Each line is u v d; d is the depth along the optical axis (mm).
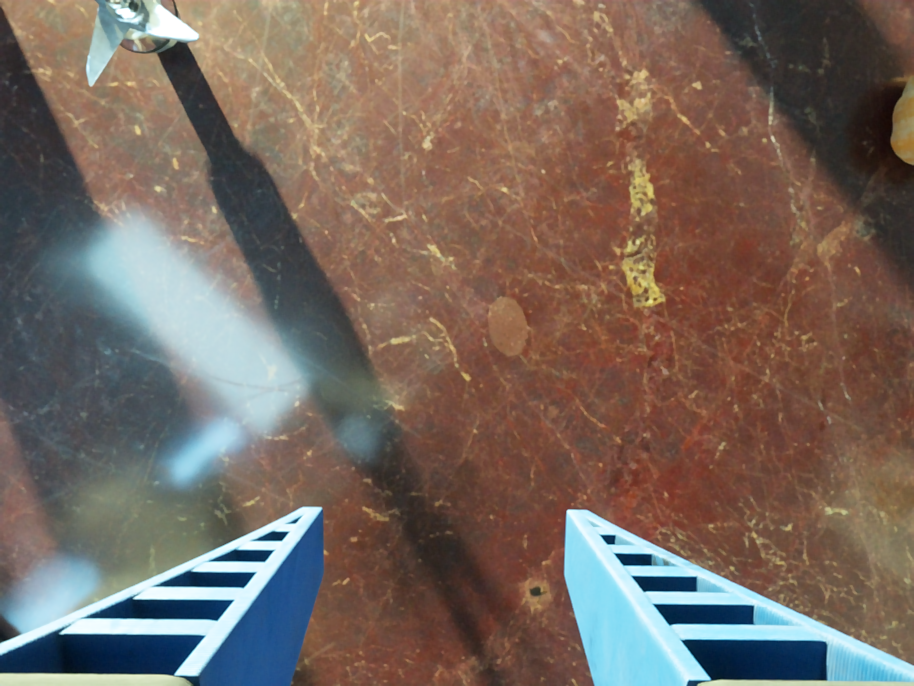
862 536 397
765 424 388
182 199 369
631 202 370
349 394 384
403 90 362
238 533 395
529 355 382
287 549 103
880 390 385
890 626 405
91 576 399
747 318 379
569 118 364
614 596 92
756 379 384
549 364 383
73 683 63
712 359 382
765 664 75
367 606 402
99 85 361
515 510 394
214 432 387
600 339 381
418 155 367
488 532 396
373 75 361
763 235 373
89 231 372
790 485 393
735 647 75
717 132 366
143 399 384
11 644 70
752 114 364
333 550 397
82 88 361
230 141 365
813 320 380
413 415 386
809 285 377
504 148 366
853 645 72
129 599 83
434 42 359
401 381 384
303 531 112
